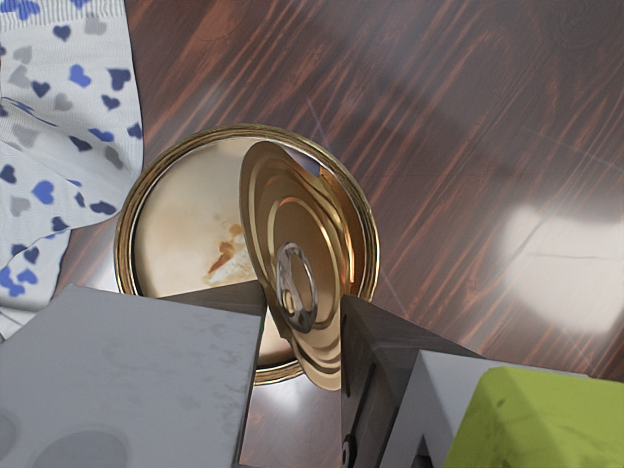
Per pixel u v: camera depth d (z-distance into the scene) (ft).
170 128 0.698
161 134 0.698
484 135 0.727
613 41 0.725
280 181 0.373
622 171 0.745
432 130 0.721
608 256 0.757
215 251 0.484
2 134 0.550
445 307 0.748
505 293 0.752
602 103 0.733
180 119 0.698
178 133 0.700
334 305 0.399
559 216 0.746
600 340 0.769
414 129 0.720
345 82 0.707
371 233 0.453
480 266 0.745
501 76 0.720
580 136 0.736
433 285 0.744
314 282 0.352
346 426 0.266
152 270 0.482
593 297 0.762
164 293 0.484
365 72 0.708
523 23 0.715
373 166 0.721
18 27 0.665
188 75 0.693
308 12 0.695
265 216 0.332
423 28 0.707
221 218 0.481
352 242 0.462
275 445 0.753
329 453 0.759
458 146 0.726
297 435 0.753
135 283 0.472
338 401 0.752
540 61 0.722
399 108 0.716
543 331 0.762
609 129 0.738
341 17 0.698
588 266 0.756
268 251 0.321
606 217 0.751
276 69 0.700
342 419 0.282
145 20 0.682
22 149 0.572
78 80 0.670
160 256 0.481
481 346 0.758
